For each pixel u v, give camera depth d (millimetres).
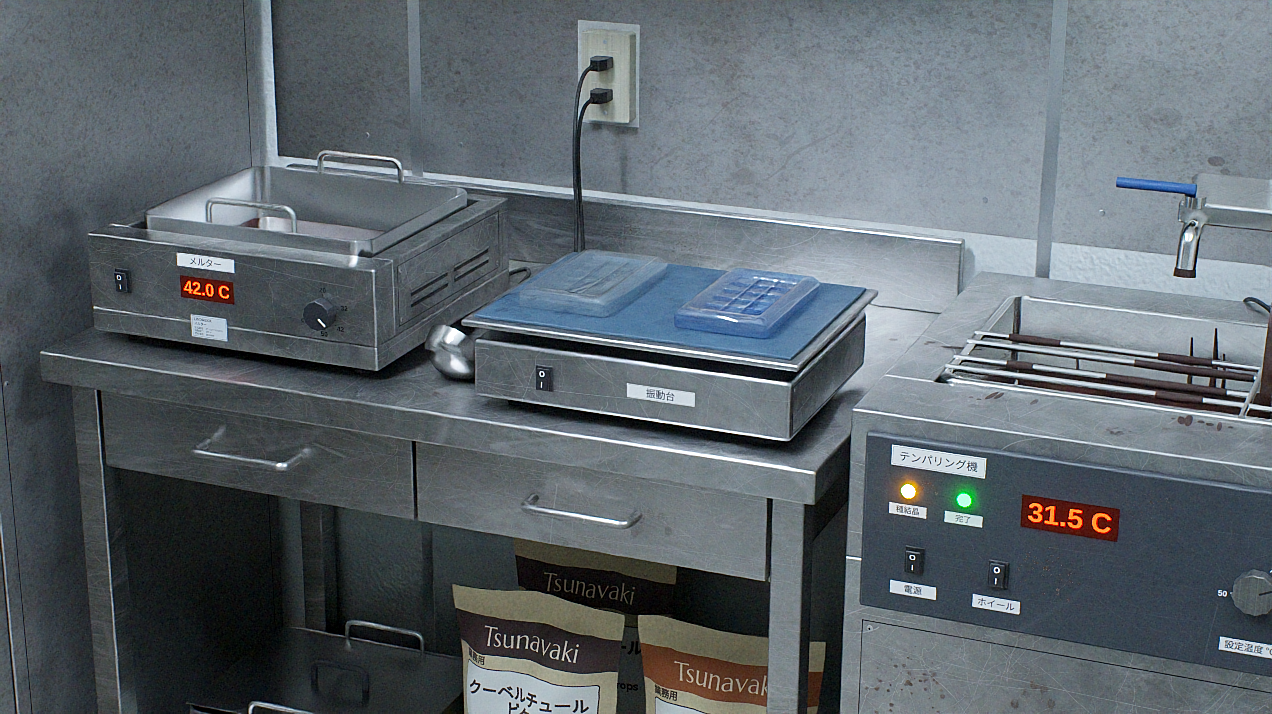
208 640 3242
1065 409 2330
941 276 2855
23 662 2830
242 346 2661
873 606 2377
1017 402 2350
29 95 2693
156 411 2706
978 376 2552
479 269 2817
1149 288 2784
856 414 2330
